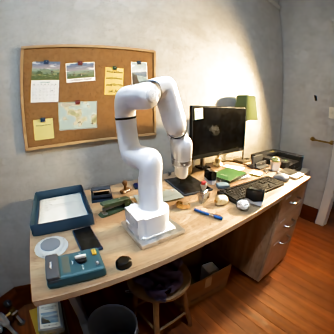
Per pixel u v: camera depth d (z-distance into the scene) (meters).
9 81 0.712
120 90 0.602
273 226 1.067
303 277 1.166
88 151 1.022
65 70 0.843
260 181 1.088
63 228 0.658
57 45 0.781
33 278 0.422
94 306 1.028
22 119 0.779
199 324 0.932
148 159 0.597
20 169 0.833
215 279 1.097
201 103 1.373
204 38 1.261
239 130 1.310
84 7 0.803
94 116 0.983
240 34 1.448
